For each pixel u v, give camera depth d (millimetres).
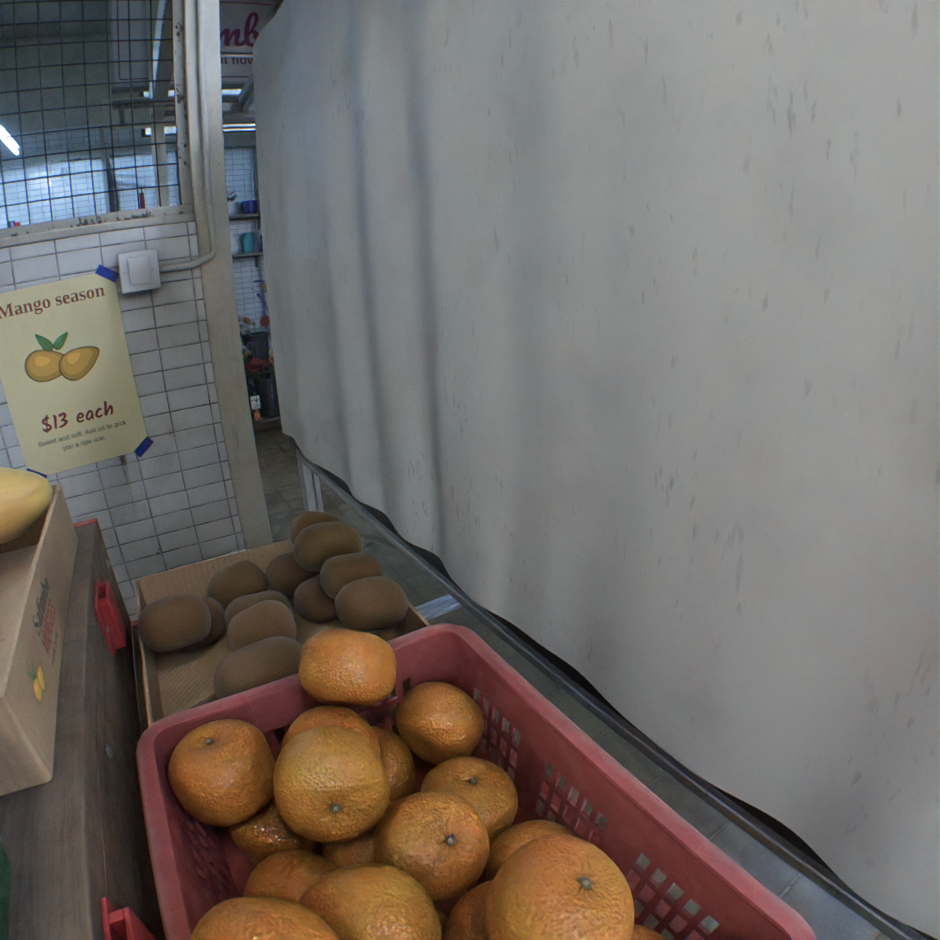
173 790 274
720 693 350
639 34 278
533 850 198
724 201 273
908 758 236
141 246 1070
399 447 701
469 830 264
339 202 700
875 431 239
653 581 386
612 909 176
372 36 531
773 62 225
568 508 457
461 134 451
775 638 309
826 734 290
